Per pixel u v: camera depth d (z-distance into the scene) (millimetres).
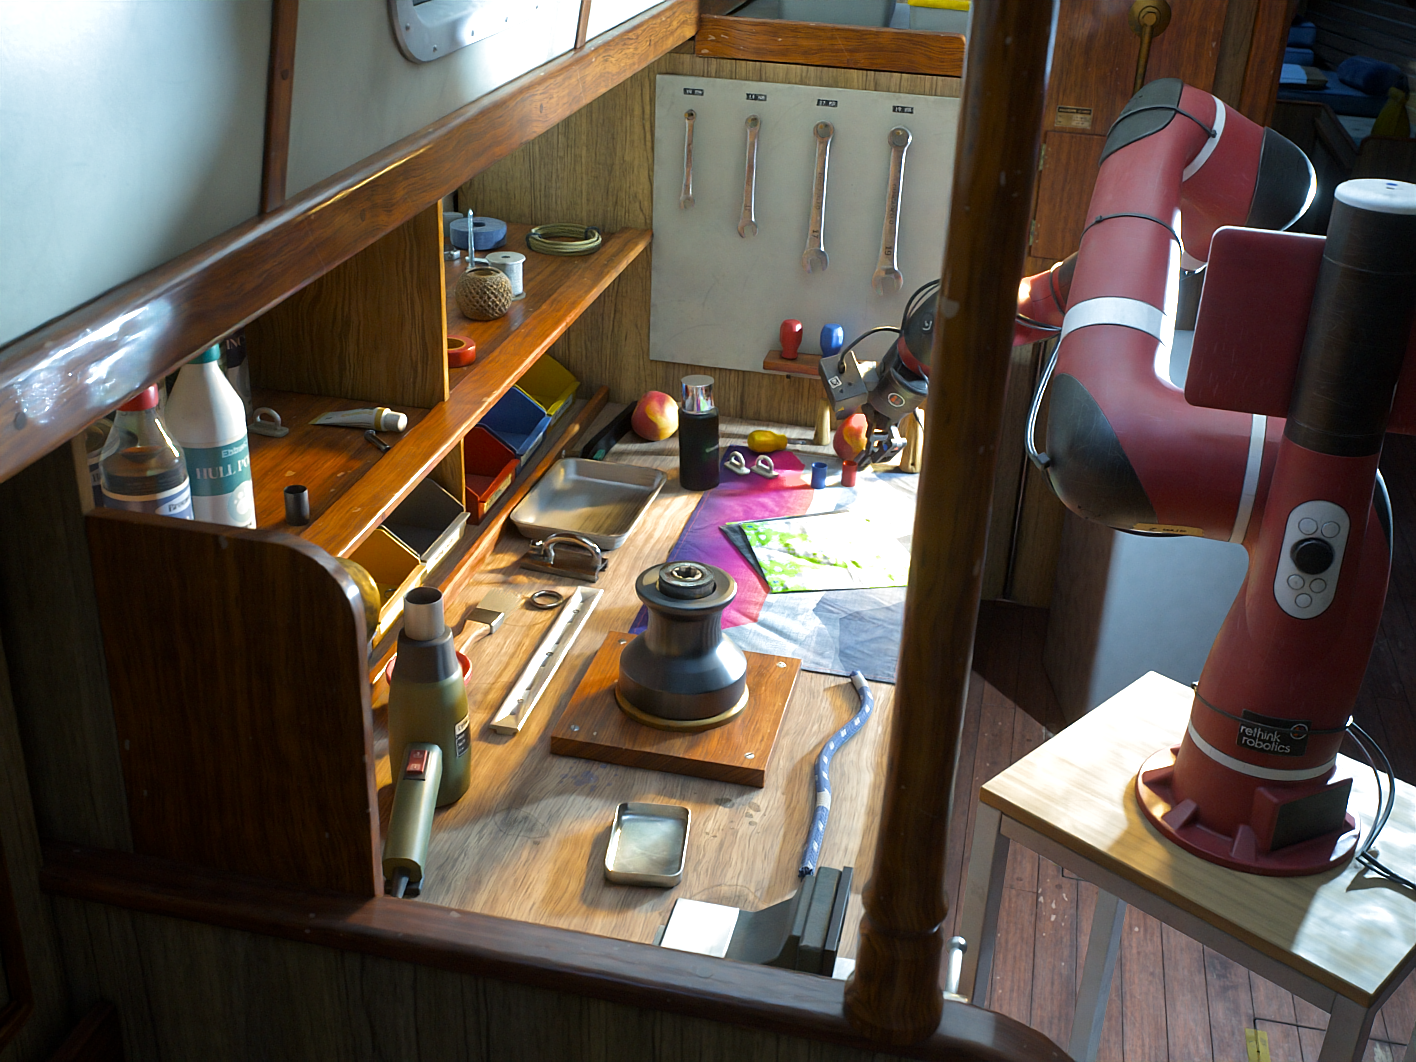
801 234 2247
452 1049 1015
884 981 895
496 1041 1003
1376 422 1305
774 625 1822
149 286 900
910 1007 901
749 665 1701
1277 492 1364
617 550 1982
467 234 2185
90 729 994
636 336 2380
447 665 1430
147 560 927
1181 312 3361
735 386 2380
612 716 1600
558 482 2143
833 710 1667
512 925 985
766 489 2162
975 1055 909
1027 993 2549
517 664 1725
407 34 1194
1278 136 1660
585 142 2268
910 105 2136
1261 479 1400
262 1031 1047
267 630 929
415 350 1642
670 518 2071
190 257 948
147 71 860
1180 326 3374
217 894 999
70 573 943
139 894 1003
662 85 2199
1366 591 1390
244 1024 1048
